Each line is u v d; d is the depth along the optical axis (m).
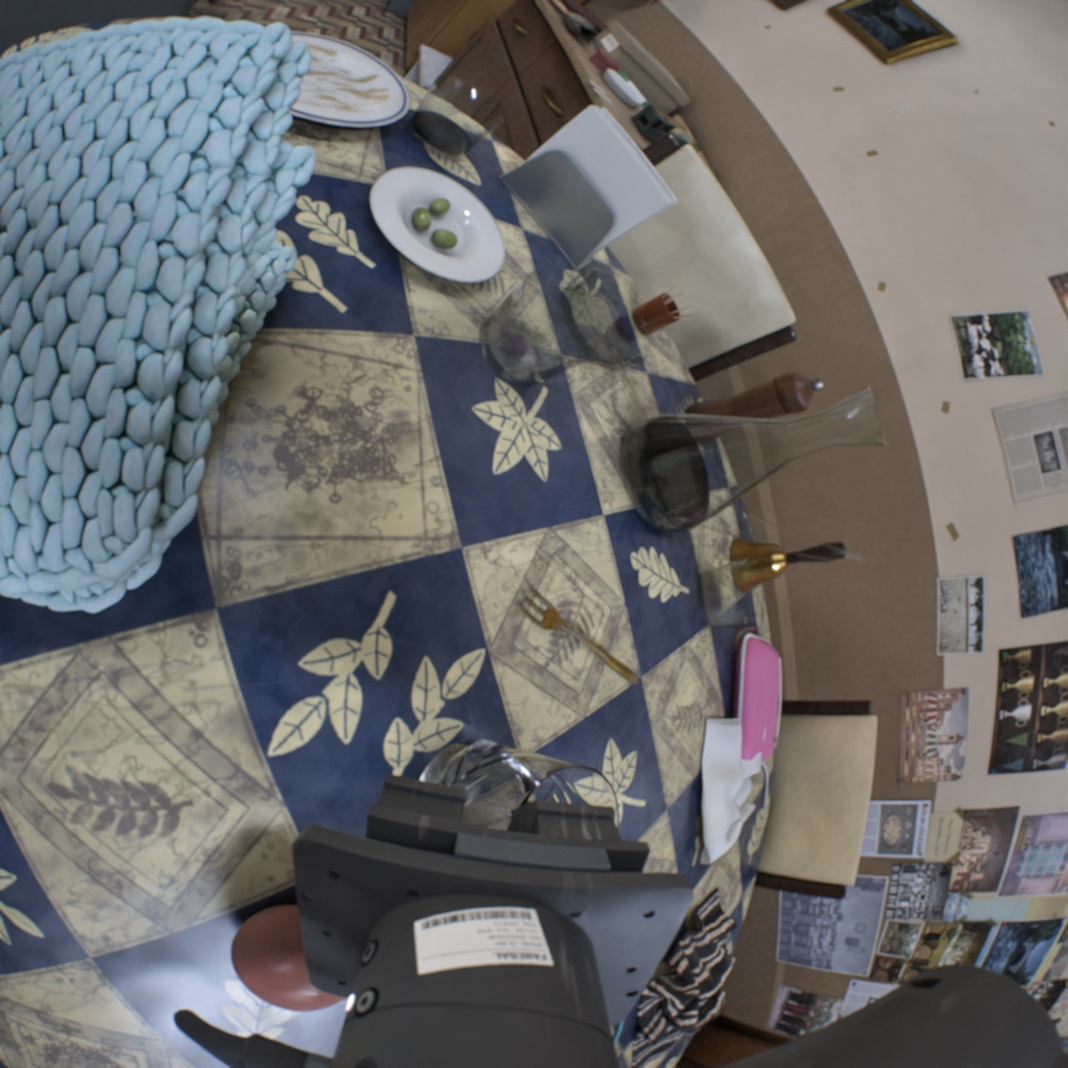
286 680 0.202
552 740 0.316
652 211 0.352
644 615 0.416
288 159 0.108
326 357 0.239
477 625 0.289
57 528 0.079
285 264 0.193
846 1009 0.639
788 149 0.665
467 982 0.059
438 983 0.059
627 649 0.391
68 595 0.102
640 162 0.319
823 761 0.602
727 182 0.799
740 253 0.479
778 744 0.671
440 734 0.257
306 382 0.229
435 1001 0.054
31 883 0.077
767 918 0.879
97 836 0.115
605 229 0.382
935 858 0.577
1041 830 0.396
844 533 0.764
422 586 0.266
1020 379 0.454
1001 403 0.493
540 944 0.073
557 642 0.335
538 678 0.317
